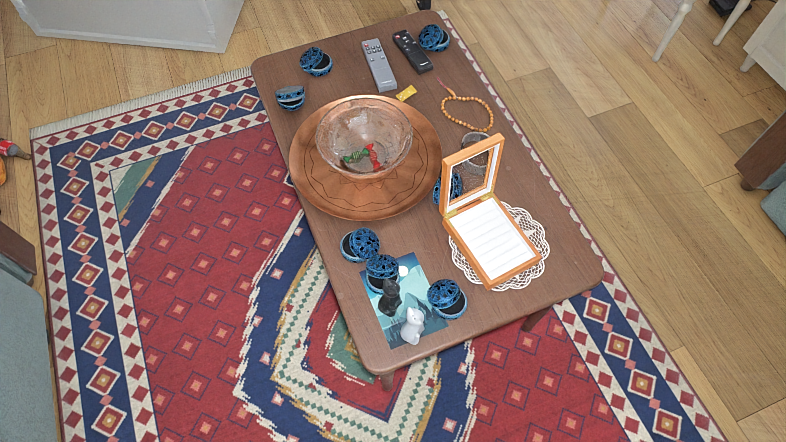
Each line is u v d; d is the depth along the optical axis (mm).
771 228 1693
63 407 1432
